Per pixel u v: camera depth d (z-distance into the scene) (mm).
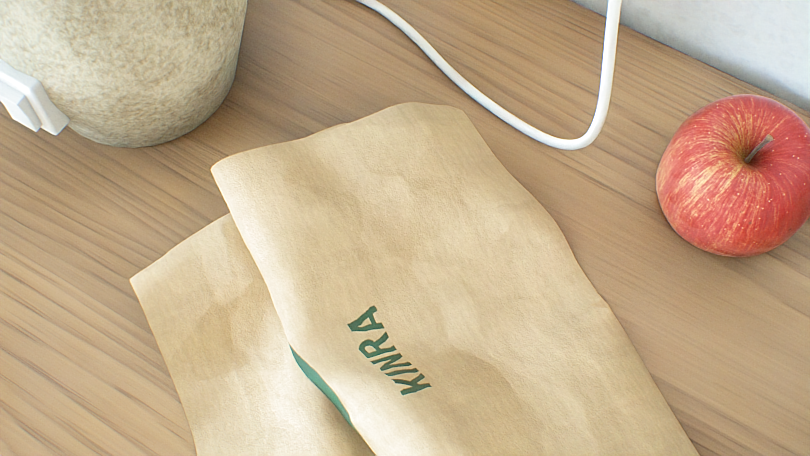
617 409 463
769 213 462
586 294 505
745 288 508
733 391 484
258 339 491
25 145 546
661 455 456
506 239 508
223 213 527
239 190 482
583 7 589
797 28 537
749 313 502
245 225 479
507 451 434
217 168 488
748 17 550
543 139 539
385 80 565
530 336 488
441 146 518
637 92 561
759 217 462
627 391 471
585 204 529
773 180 461
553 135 548
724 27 565
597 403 463
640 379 479
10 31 457
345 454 444
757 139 477
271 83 564
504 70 568
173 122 524
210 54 490
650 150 544
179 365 481
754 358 491
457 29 581
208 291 483
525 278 505
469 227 504
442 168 510
